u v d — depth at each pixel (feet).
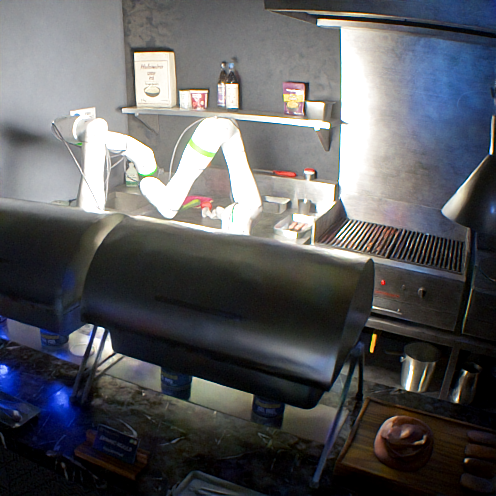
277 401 3.830
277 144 10.300
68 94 10.472
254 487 3.731
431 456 3.538
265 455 4.042
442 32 6.980
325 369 3.337
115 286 4.266
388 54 8.243
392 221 9.187
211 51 10.369
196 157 7.820
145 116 11.292
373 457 3.651
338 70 8.970
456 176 8.261
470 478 3.195
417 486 3.271
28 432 4.516
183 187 8.210
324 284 3.480
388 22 8.001
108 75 11.306
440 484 3.250
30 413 4.743
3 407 4.712
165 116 11.586
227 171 10.843
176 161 11.839
